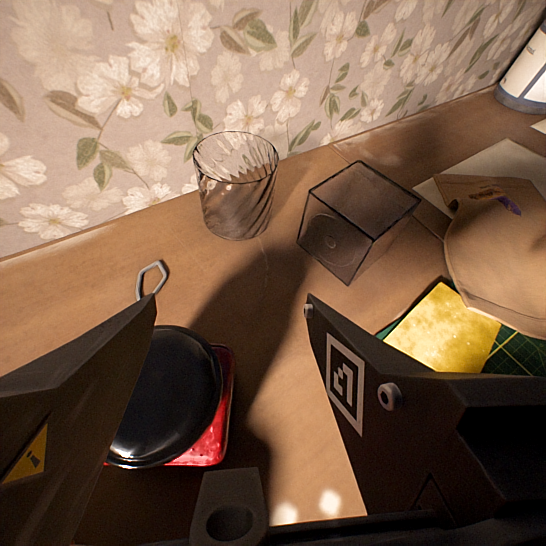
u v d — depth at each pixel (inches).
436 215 14.76
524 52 20.92
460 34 19.48
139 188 13.80
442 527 2.24
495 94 22.96
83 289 10.60
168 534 7.26
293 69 13.96
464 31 19.50
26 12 8.12
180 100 11.94
